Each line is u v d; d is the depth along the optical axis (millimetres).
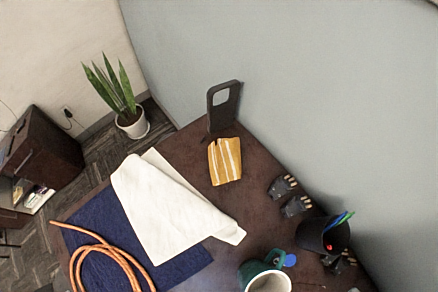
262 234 290
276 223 300
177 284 237
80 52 682
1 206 441
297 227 290
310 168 288
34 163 605
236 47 259
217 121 354
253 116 360
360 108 137
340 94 154
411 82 59
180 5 279
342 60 124
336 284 212
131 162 351
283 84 231
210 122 341
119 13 658
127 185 319
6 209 484
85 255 239
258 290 222
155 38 530
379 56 79
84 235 265
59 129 917
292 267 252
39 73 527
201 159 367
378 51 77
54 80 660
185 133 399
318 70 163
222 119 358
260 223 301
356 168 184
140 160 344
